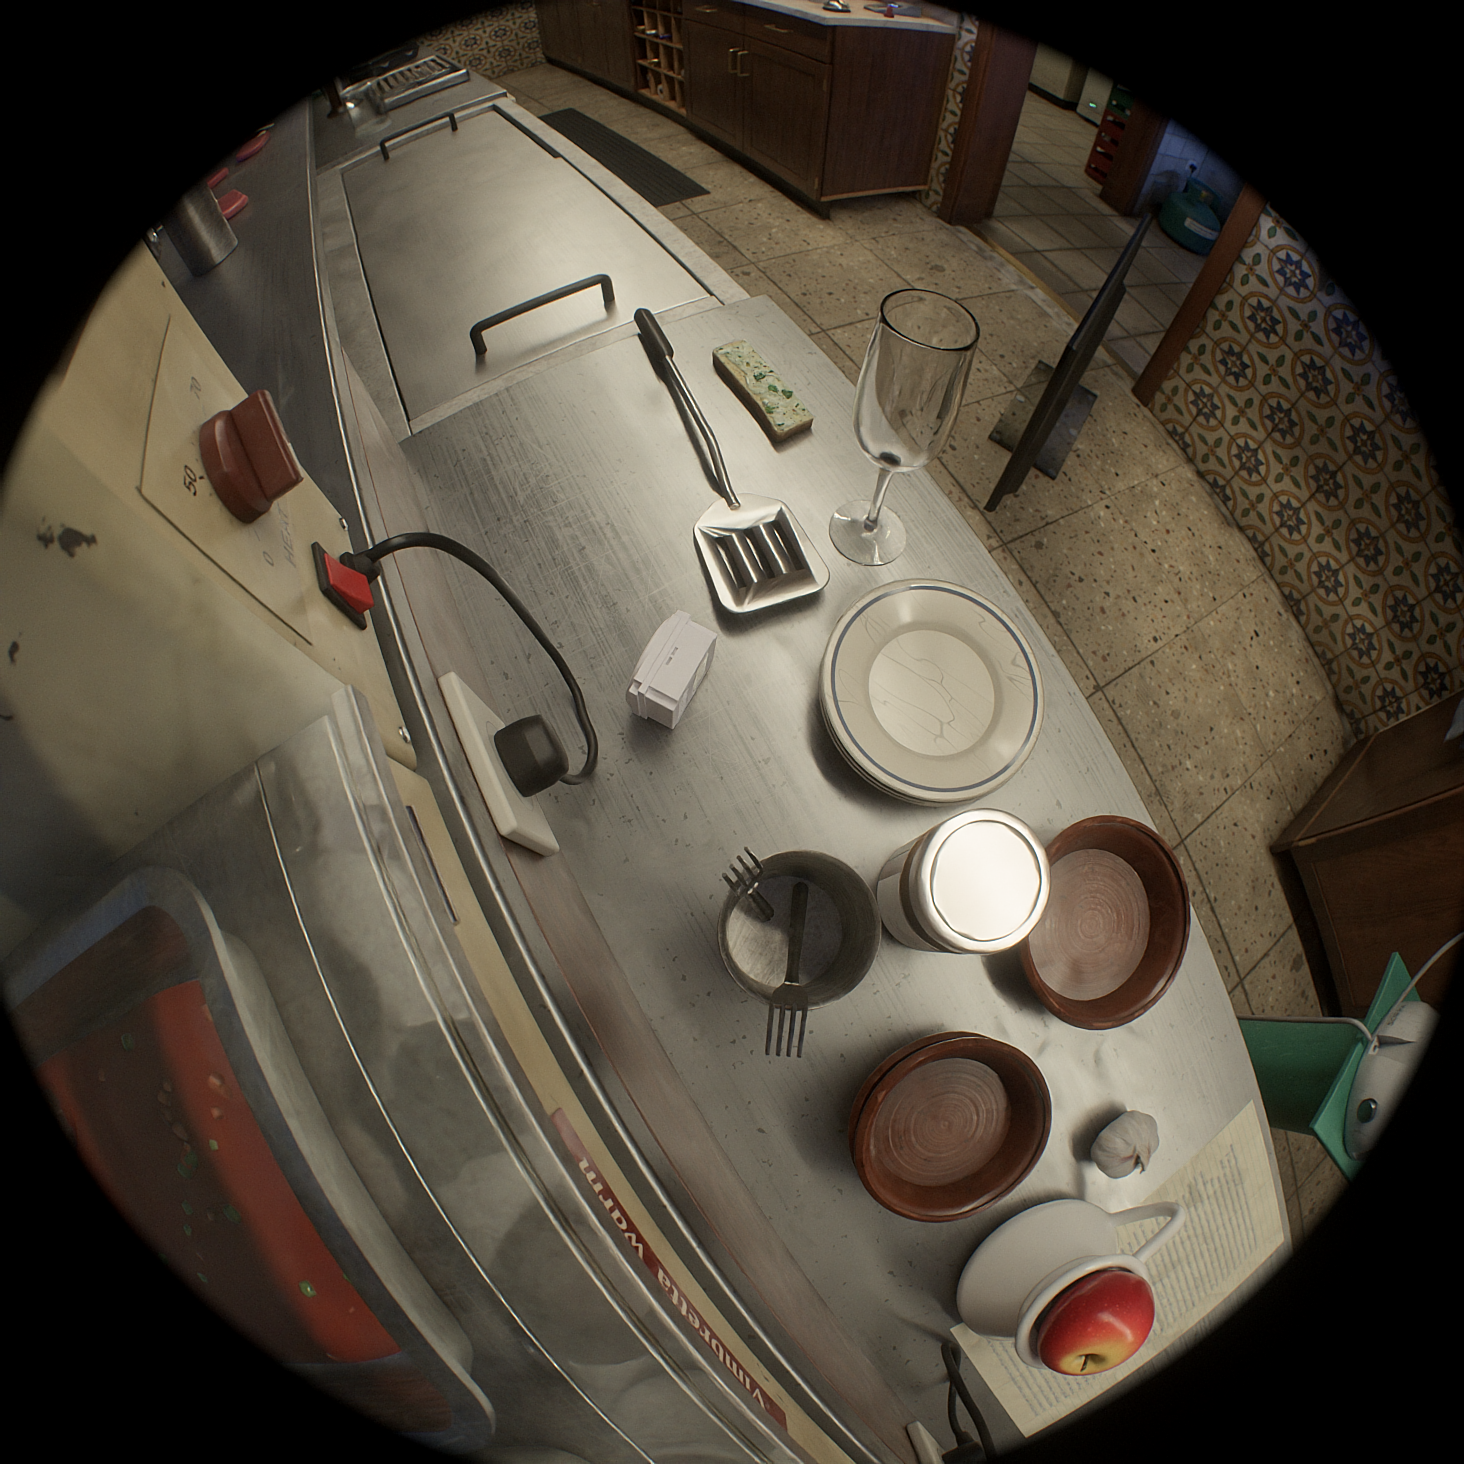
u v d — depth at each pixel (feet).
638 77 6.842
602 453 1.718
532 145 2.504
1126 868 1.395
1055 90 7.923
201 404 0.467
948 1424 0.996
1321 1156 3.433
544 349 1.912
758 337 1.838
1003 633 1.456
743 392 1.742
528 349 1.915
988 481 5.133
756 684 1.539
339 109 2.925
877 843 1.443
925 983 1.362
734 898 1.213
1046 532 5.007
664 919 1.407
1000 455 5.212
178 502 0.392
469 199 2.264
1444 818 2.268
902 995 1.356
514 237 2.128
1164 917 1.318
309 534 0.727
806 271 5.890
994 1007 1.342
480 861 0.855
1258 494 4.650
